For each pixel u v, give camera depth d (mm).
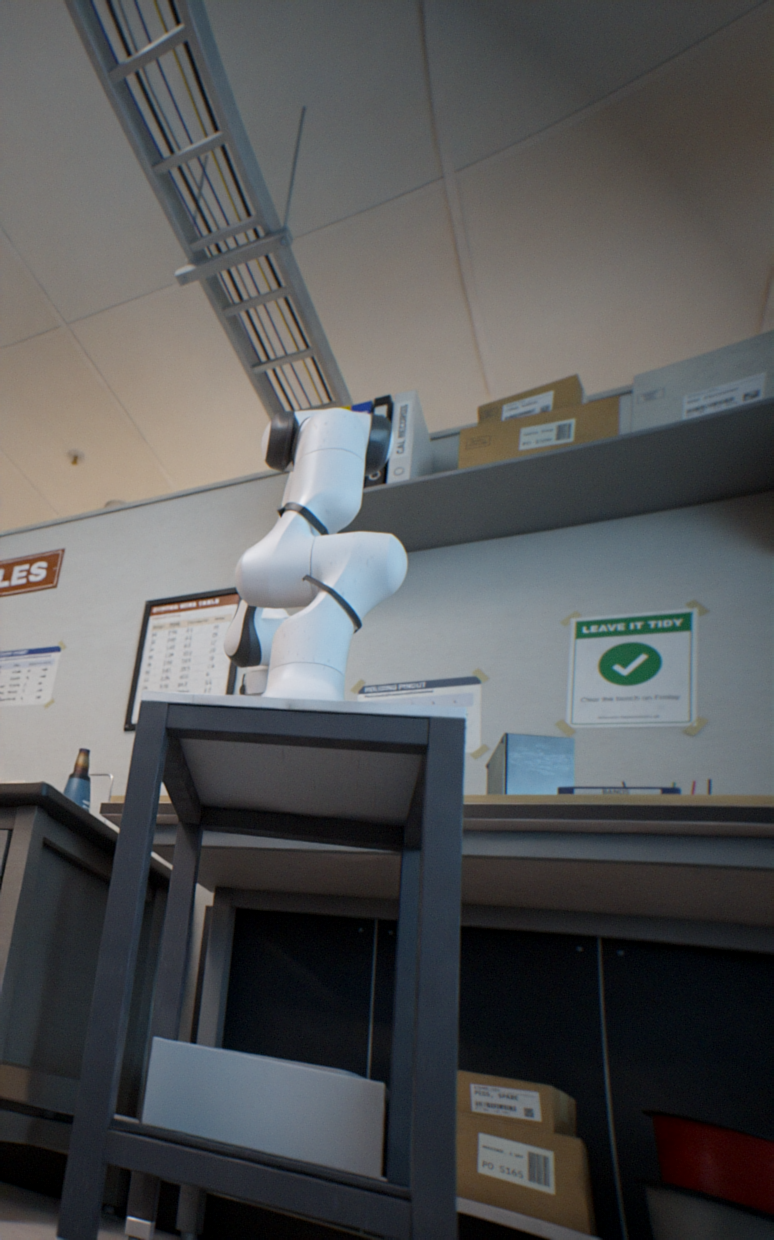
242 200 2305
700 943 1765
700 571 2086
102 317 3230
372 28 2327
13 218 2947
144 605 2926
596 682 2103
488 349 3052
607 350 2997
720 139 2489
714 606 2044
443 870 1045
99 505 4227
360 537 1423
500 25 2307
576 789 1497
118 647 2917
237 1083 1099
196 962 2359
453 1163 938
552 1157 1522
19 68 2536
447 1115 955
